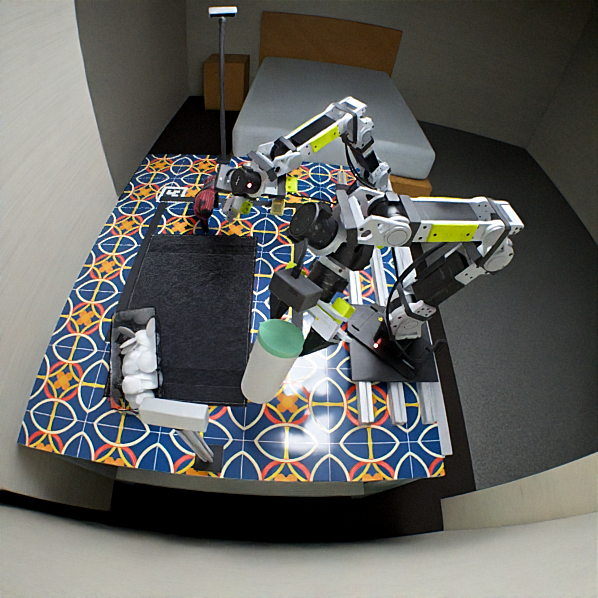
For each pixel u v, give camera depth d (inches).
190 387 30.11
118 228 40.87
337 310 22.04
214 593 10.86
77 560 11.66
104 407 27.64
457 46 118.26
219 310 35.46
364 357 33.03
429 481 56.15
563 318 85.18
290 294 19.44
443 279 25.70
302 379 32.38
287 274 20.10
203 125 120.32
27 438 24.19
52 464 31.50
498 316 81.77
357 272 39.79
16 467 24.85
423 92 138.36
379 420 30.87
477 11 103.55
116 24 62.70
